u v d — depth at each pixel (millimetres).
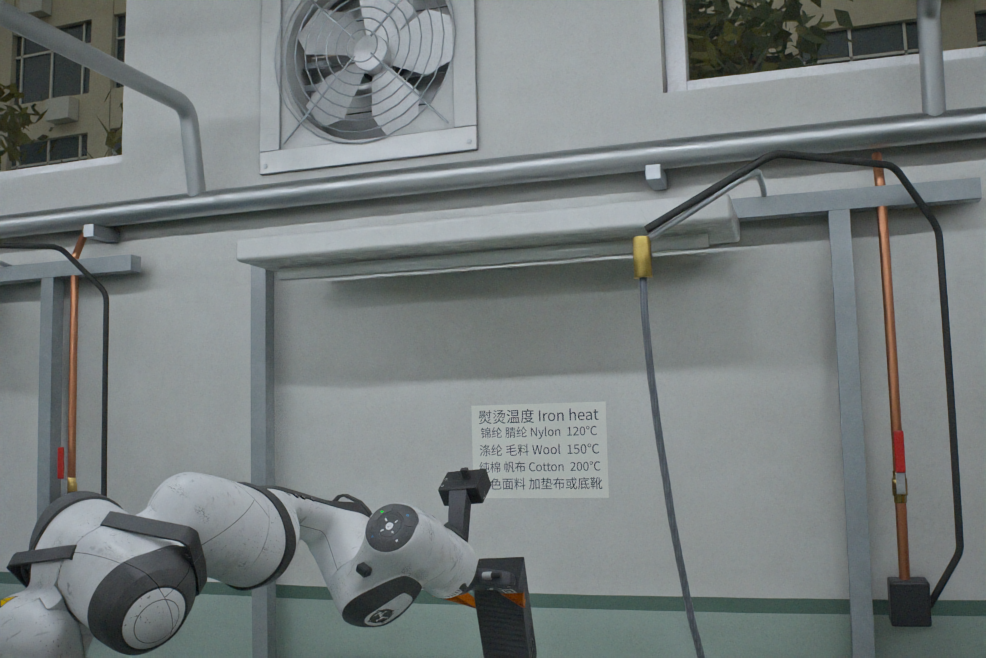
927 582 1743
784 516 1931
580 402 2076
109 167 2512
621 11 2135
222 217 2392
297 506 1238
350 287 2267
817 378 1938
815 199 1895
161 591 940
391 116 2337
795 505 1927
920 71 1853
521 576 1530
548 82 2170
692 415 2005
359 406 2231
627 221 1758
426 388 2186
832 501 1907
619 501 2033
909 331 1894
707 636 1952
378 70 2350
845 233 1872
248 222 2368
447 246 1889
